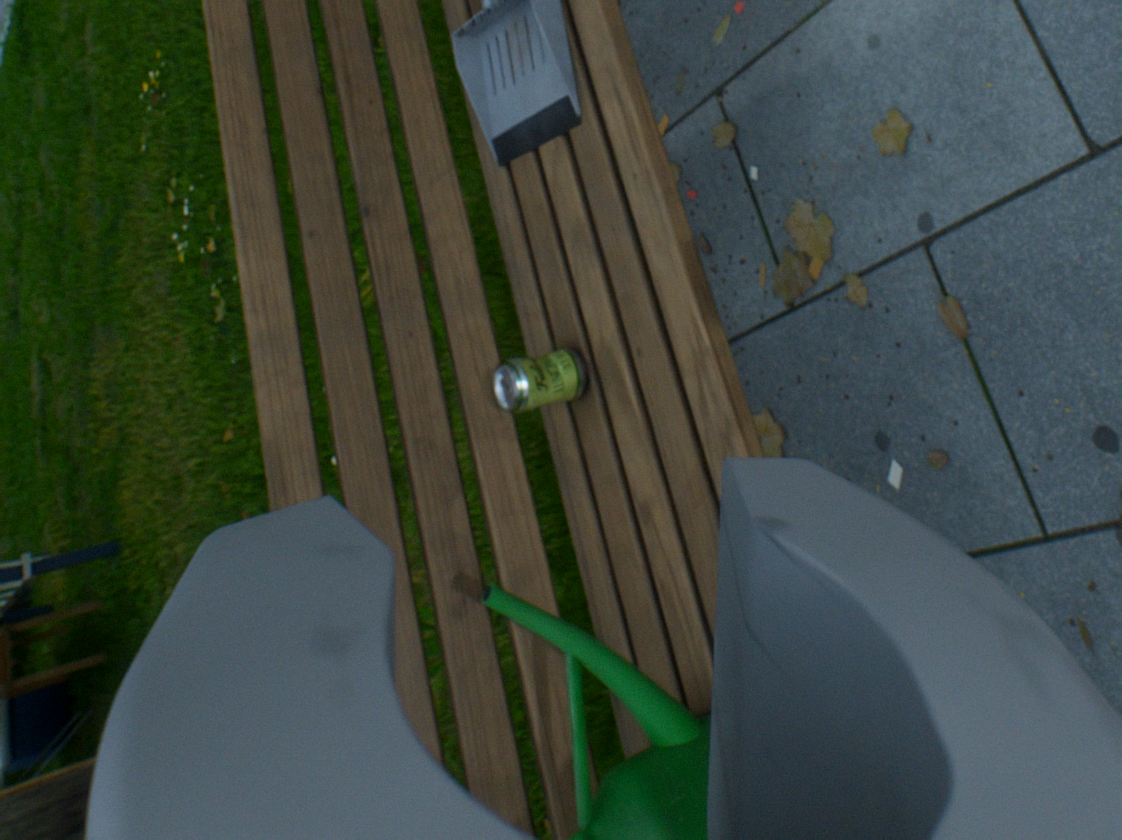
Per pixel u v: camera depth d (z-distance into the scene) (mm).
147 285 4924
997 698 91
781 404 1741
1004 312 1408
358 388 1422
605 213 1383
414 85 1665
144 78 5042
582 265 1424
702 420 1217
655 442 1306
